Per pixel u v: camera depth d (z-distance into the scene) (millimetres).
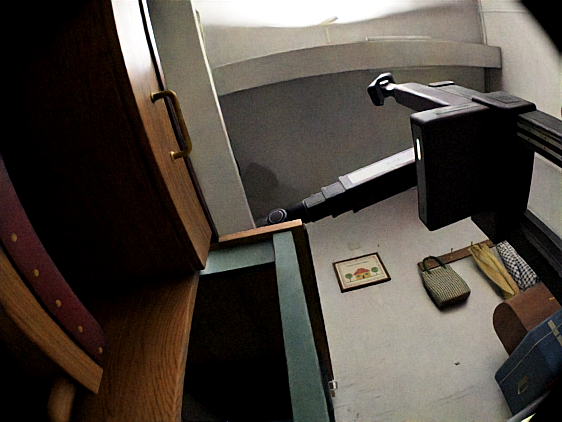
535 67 1421
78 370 197
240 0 1761
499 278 1445
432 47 1806
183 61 1426
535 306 902
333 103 2322
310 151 2545
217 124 1667
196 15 1375
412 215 2414
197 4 1730
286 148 2509
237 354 902
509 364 849
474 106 601
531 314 878
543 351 638
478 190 710
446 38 1992
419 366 1270
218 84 1885
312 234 2487
